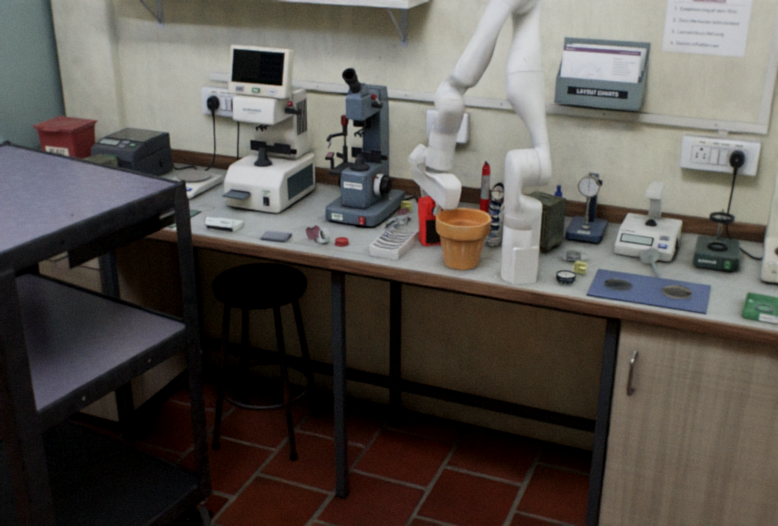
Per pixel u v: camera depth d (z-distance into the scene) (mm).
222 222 2664
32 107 3238
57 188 2247
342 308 2606
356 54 2886
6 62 3097
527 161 2237
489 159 2840
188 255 2337
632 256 2516
